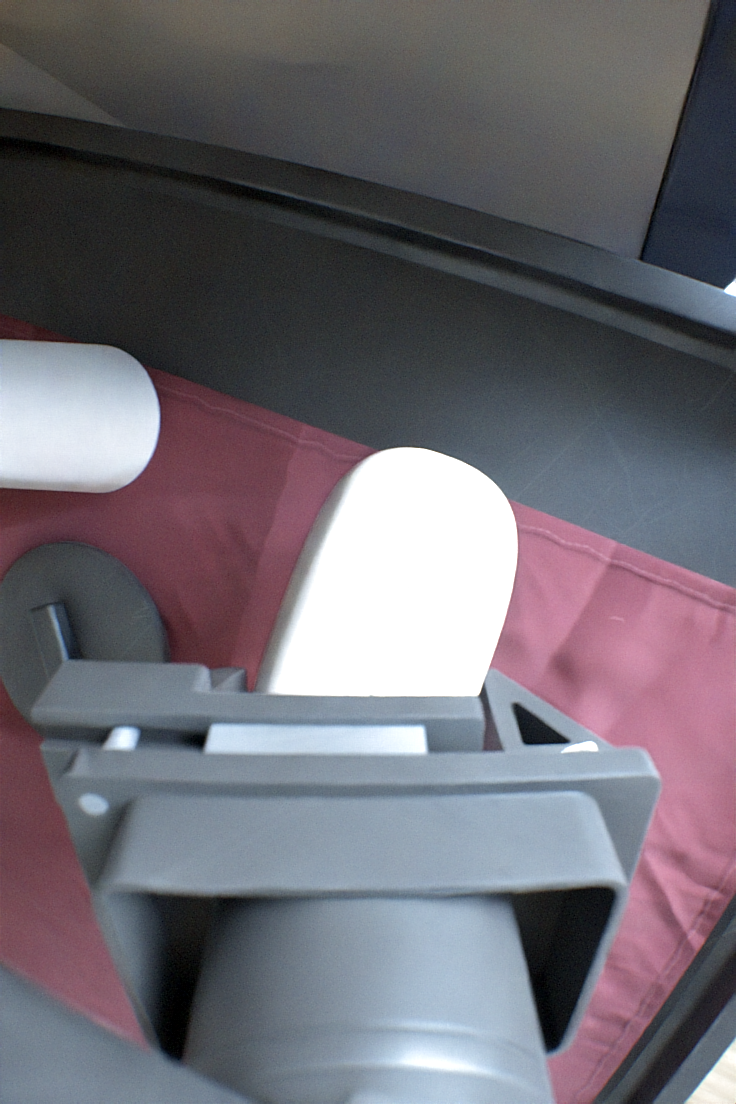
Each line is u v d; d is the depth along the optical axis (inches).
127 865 3.61
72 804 4.14
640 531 8.87
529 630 9.33
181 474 10.29
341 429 9.65
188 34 9.40
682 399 8.56
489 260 8.52
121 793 4.12
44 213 10.43
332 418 9.66
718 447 8.52
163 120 14.55
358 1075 2.74
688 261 12.08
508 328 8.96
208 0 8.11
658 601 8.89
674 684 8.96
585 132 8.84
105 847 4.33
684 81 6.66
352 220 8.87
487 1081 2.87
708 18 5.81
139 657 10.35
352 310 9.41
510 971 3.69
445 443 9.33
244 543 10.16
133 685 4.95
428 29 7.44
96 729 4.86
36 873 12.14
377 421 9.52
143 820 3.94
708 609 8.75
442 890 3.69
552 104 8.36
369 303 9.35
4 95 12.21
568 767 4.44
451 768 4.38
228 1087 2.33
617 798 4.47
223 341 9.91
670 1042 9.39
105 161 9.67
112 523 10.69
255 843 3.87
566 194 11.50
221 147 8.69
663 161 8.81
